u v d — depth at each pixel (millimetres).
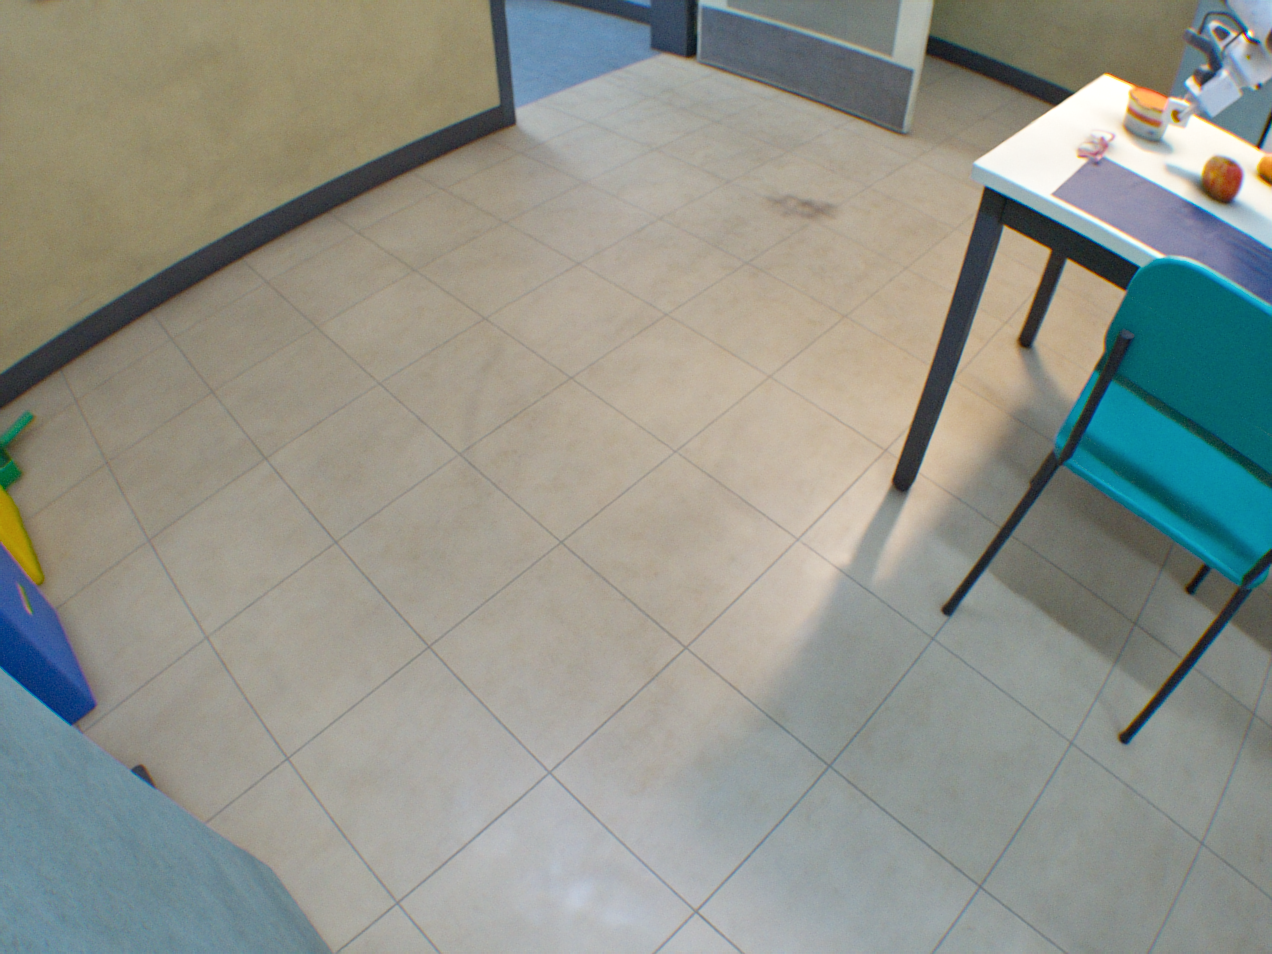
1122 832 1128
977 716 1293
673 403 1796
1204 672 1304
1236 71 950
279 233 2325
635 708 1336
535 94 2941
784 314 1996
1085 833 1136
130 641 1419
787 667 1376
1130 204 999
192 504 1644
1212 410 814
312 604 1477
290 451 1736
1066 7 2673
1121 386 1162
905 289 2068
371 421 1787
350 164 2372
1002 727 1276
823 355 1894
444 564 1533
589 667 1388
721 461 1684
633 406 1793
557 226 2282
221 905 715
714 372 1859
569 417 1776
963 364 1872
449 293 2087
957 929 1061
